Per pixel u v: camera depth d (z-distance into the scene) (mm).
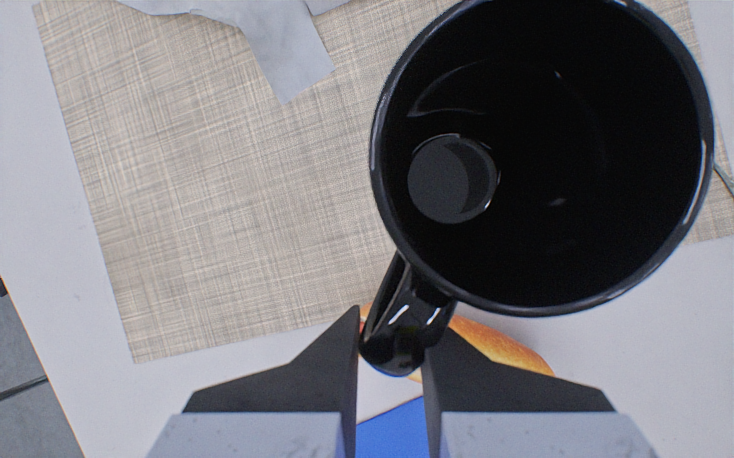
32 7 349
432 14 275
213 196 324
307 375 89
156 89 328
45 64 353
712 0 241
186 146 326
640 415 268
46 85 355
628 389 268
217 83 316
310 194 306
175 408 351
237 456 67
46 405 1353
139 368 357
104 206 349
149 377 355
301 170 306
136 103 334
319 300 311
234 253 324
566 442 66
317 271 309
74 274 364
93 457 377
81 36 340
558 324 275
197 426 73
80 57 342
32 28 353
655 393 265
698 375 258
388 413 305
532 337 279
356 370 113
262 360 328
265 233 317
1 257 382
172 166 331
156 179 335
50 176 362
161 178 334
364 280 302
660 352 262
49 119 357
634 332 265
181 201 331
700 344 257
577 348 273
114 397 365
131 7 327
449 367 90
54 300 372
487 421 70
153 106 330
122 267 350
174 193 332
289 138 306
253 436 70
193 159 326
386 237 295
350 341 106
